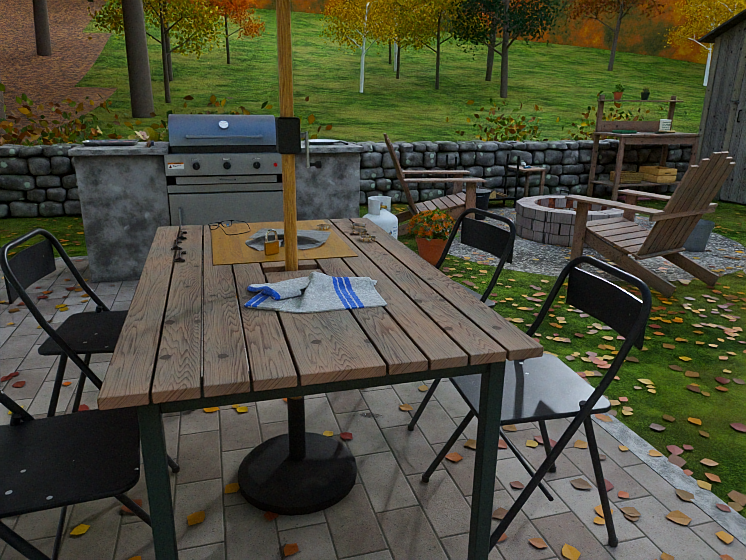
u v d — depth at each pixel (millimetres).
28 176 5885
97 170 3705
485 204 6077
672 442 2151
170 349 1151
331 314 1349
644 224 6000
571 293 1760
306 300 1388
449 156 7019
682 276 4210
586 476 1946
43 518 1724
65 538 1647
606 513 1599
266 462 1889
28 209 5914
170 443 2103
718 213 6664
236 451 2060
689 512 1782
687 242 4910
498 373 1249
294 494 1755
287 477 1816
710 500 1833
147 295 1463
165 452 1106
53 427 1379
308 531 1683
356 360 1112
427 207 5380
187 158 3795
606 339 3079
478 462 1331
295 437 1861
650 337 3113
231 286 1541
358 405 2379
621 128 7407
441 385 2555
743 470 1993
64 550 1603
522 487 1877
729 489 1894
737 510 1788
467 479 1923
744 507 1810
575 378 1655
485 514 1360
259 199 4023
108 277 3919
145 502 1796
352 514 1754
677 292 3860
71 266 2068
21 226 5571
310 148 3996
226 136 3816
